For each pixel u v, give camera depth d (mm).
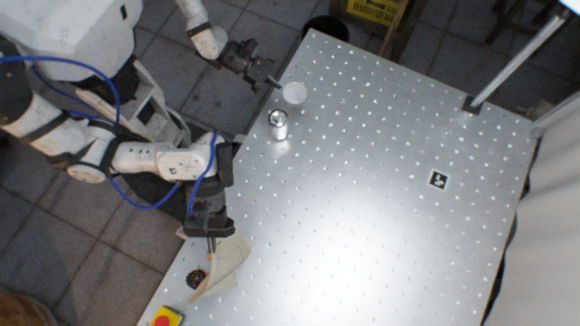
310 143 1248
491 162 1227
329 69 1340
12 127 669
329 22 2014
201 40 1103
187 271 1115
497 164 1225
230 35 2257
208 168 748
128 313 1753
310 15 2305
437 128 1266
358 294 1095
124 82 988
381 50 1784
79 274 1809
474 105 1275
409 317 1074
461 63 2196
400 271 1116
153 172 1690
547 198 1036
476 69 2183
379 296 1093
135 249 1849
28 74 2171
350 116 1280
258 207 1178
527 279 987
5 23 605
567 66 2192
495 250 1136
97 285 1793
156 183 1782
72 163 771
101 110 1038
